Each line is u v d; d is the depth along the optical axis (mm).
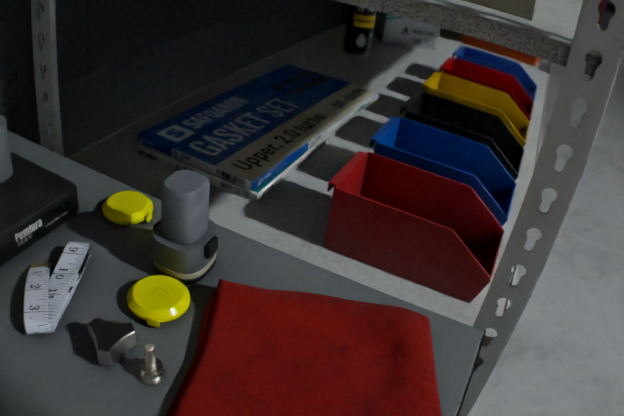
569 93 357
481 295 578
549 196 2543
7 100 672
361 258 606
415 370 370
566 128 369
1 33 621
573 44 341
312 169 775
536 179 397
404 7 393
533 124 1049
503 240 676
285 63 1157
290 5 1354
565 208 394
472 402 521
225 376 353
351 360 382
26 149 593
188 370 362
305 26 1480
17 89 682
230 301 408
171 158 729
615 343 1667
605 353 1623
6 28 626
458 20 378
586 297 1884
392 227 570
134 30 868
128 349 365
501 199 748
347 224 595
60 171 562
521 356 1603
